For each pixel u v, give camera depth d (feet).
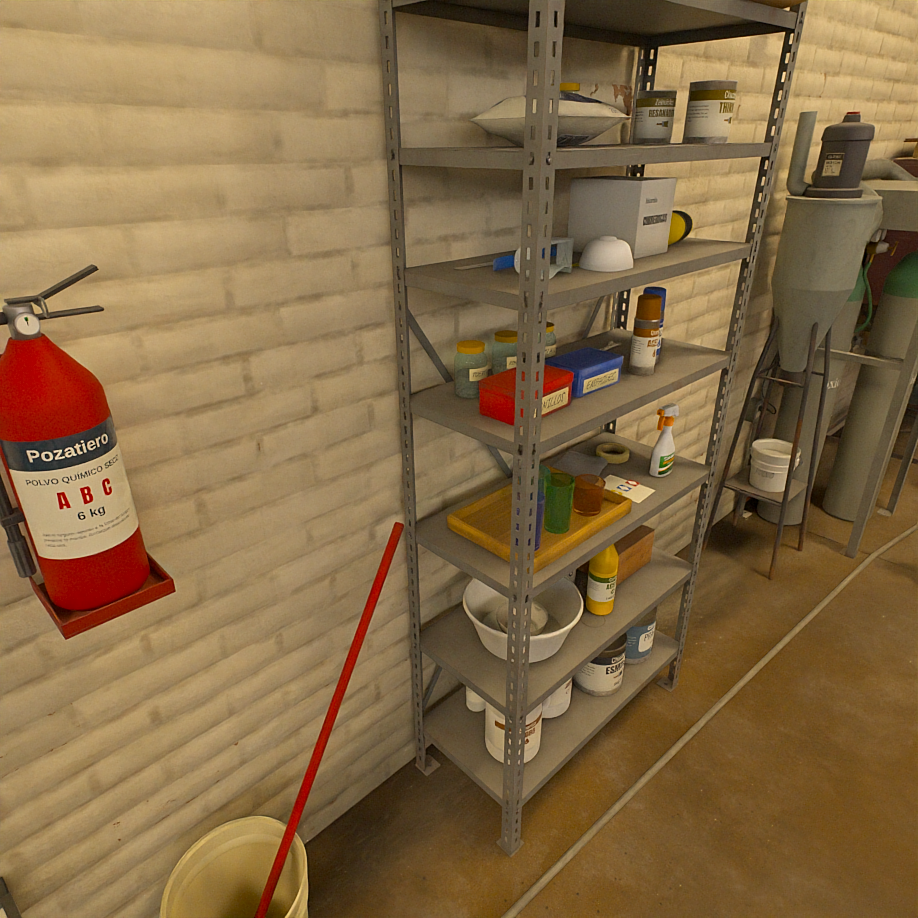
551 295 4.007
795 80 8.265
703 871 6.021
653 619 7.298
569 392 4.957
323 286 4.483
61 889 4.566
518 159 3.680
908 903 5.814
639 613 6.546
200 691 4.821
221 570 4.616
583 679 7.023
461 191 5.074
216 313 4.039
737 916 5.690
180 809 5.064
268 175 3.985
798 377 9.213
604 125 4.248
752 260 5.857
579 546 5.445
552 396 4.802
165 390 3.949
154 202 3.599
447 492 6.092
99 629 4.140
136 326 3.742
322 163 4.224
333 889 5.878
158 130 3.506
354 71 4.177
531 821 6.435
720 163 7.656
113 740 4.458
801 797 6.689
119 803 4.642
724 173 7.821
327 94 4.105
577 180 5.252
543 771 6.211
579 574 7.125
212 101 3.656
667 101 5.456
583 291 4.220
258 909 4.988
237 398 4.312
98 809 4.541
